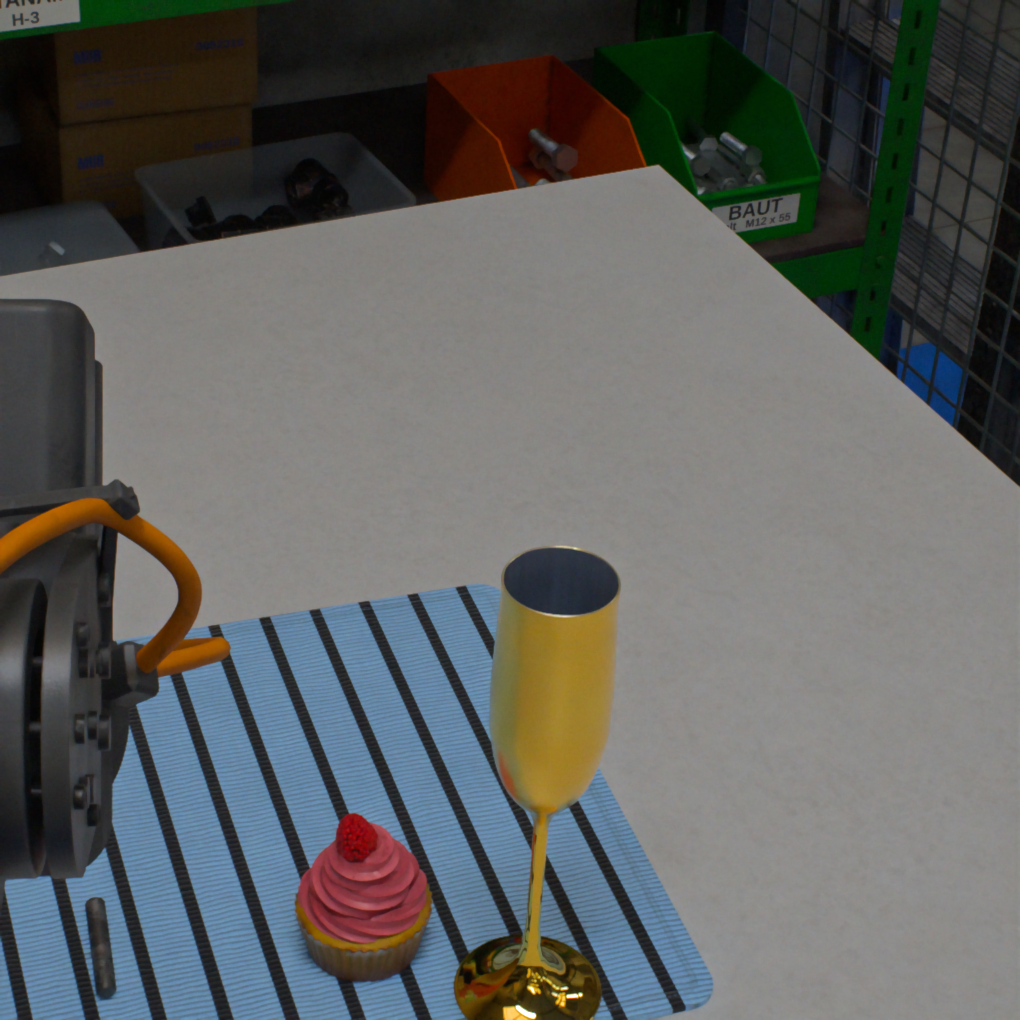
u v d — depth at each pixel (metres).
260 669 1.292
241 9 2.232
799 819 1.218
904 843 1.207
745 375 1.588
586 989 1.100
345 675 1.291
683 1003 1.101
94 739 0.453
